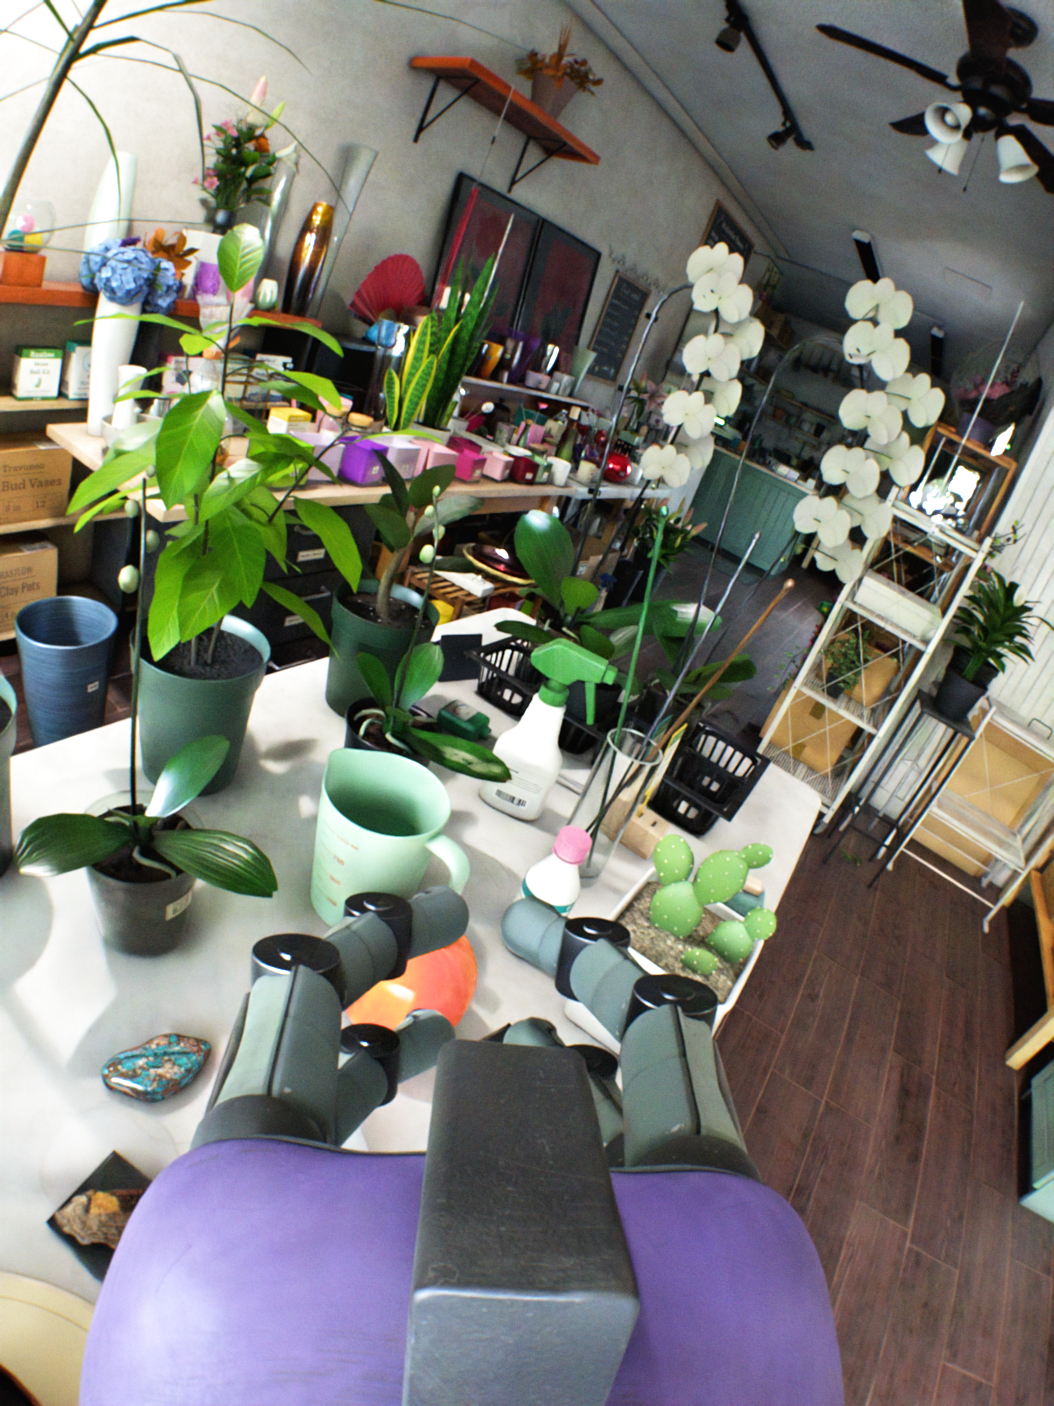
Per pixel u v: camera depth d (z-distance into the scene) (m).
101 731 0.759
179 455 0.487
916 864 2.708
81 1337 0.262
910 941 2.219
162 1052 0.457
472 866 0.803
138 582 0.405
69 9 1.086
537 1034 0.178
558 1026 0.645
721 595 5.214
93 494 0.502
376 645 0.891
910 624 2.370
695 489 6.280
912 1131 1.486
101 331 1.450
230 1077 0.089
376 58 1.922
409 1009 0.514
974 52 1.233
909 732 2.205
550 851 0.872
